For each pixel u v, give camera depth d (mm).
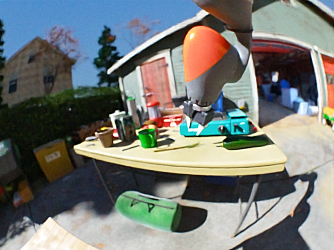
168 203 727
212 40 200
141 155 486
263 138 348
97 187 1262
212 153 404
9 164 405
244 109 2292
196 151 445
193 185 1160
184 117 1235
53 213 636
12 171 434
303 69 3351
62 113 2085
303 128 1486
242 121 472
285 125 1995
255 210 616
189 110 364
